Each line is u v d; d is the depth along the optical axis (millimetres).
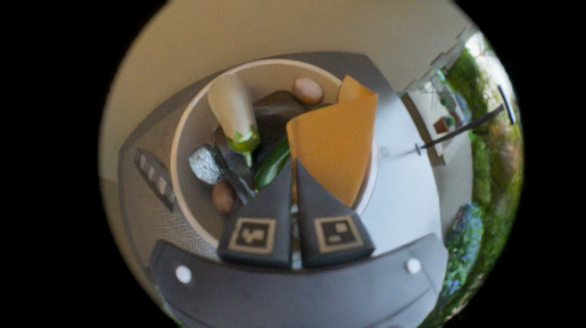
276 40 406
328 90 269
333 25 387
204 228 141
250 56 436
